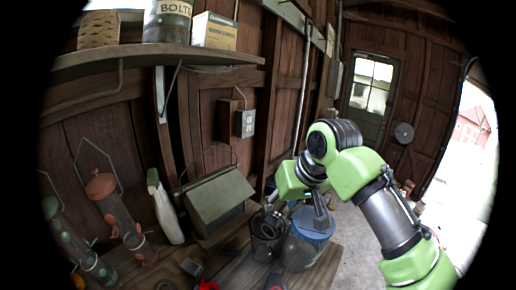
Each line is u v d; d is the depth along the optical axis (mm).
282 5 586
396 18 1224
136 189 446
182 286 287
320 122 198
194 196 384
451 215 1313
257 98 889
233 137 697
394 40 1416
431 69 1220
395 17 1225
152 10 152
